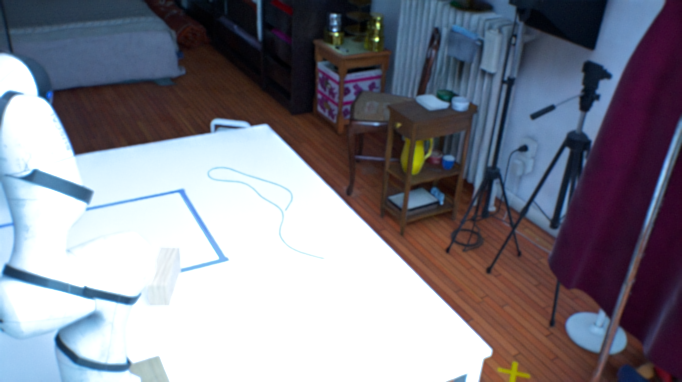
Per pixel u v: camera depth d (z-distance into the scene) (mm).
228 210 1887
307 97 4432
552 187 3260
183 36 5482
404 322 1507
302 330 1466
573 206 1796
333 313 1522
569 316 2766
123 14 4769
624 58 2745
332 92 4184
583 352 2580
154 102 4515
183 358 1373
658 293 1657
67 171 975
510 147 3464
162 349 1393
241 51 5035
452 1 3352
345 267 1679
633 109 1580
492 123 3293
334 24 4122
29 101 949
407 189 3100
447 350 1435
